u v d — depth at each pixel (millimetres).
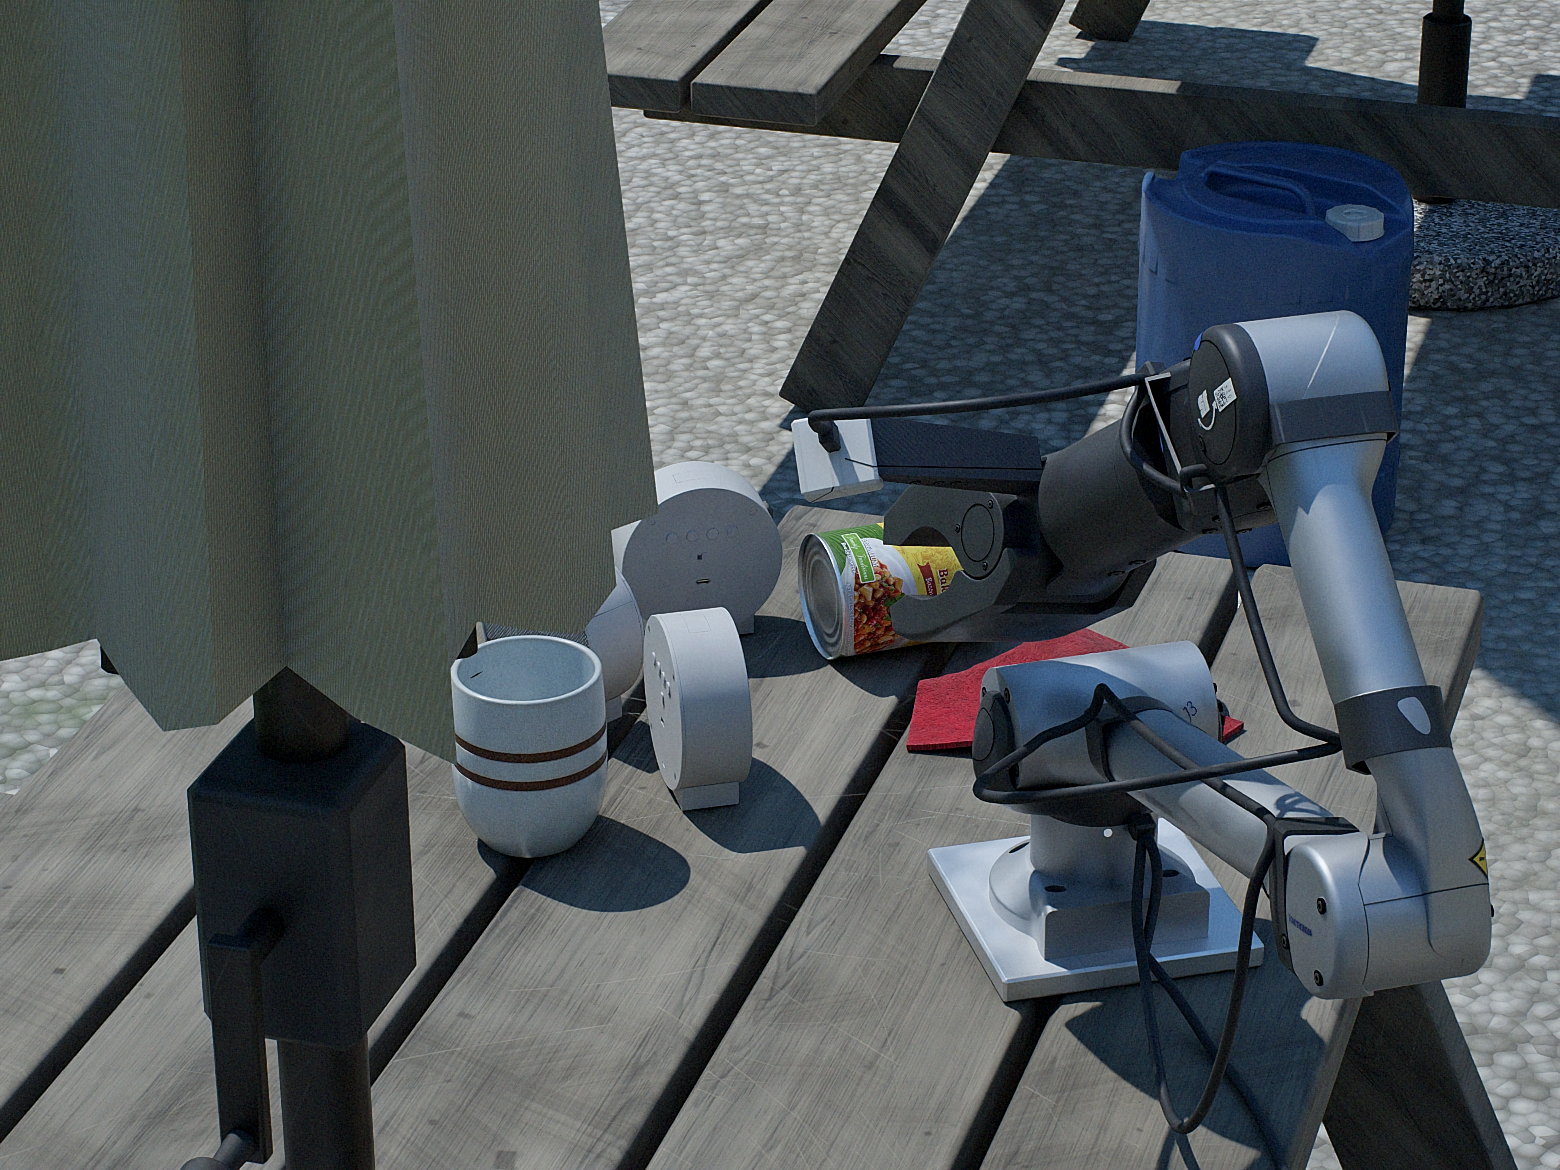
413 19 1415
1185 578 2438
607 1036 1976
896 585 2306
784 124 4437
